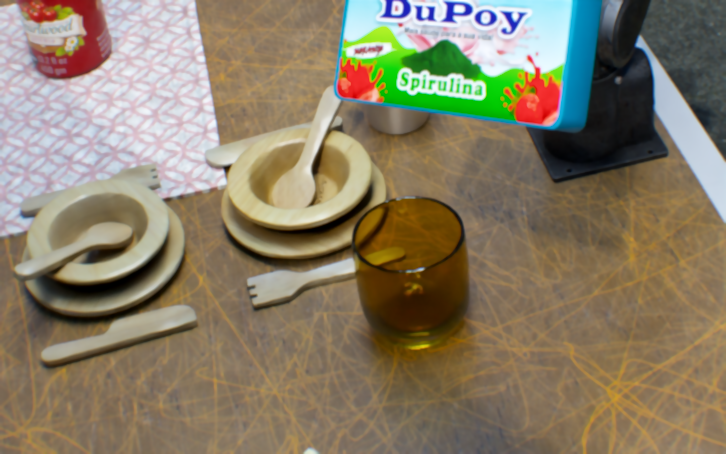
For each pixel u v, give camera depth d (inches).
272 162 41.89
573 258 38.58
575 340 36.03
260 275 39.15
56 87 48.48
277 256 39.54
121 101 47.25
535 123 23.45
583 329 36.31
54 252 38.57
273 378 36.22
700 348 35.17
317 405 35.27
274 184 41.89
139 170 43.54
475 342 36.44
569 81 23.06
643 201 40.16
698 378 34.34
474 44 24.61
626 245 38.74
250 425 34.95
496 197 41.12
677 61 103.16
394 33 26.11
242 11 51.39
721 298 36.54
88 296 38.77
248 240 40.03
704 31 106.00
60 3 46.80
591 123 40.61
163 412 35.63
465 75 24.71
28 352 37.97
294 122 45.35
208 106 46.38
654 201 40.10
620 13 38.08
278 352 36.98
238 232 40.35
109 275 38.11
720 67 101.91
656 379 34.53
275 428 34.78
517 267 38.58
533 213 40.34
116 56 49.64
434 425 34.26
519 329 36.62
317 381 35.96
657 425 33.29
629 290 37.27
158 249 38.94
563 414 34.01
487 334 36.62
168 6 52.04
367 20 26.68
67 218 40.61
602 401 34.19
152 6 52.20
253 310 38.42
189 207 42.42
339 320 37.72
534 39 23.61
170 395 36.10
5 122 47.10
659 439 32.92
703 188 40.29
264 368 36.55
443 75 25.10
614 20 37.92
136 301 38.58
